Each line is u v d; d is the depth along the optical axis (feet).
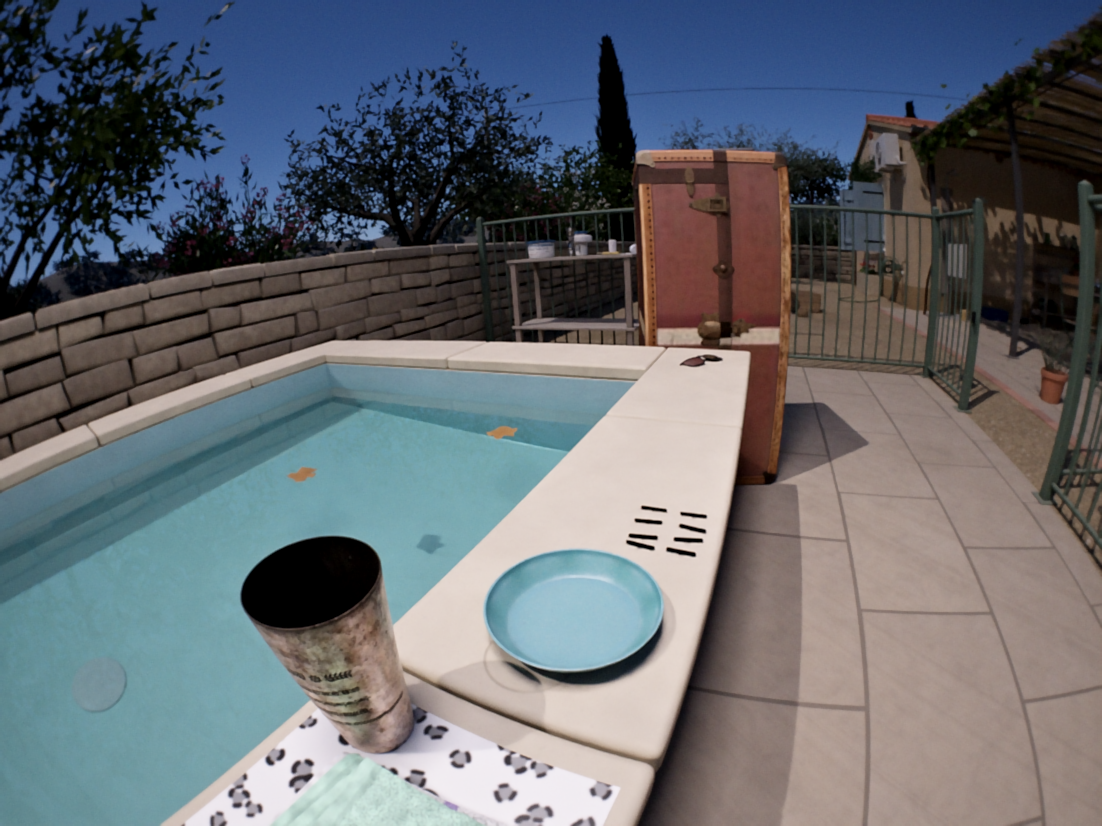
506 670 1.007
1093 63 2.755
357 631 0.641
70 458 2.635
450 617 1.200
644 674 0.959
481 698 0.932
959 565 2.873
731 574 3.554
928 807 1.123
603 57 43.557
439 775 0.709
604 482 1.927
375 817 0.532
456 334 11.875
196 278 5.577
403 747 0.773
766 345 4.453
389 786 0.598
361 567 0.830
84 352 4.067
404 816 0.542
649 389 3.121
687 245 4.304
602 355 4.202
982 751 1.247
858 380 8.248
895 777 1.419
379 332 9.427
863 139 23.753
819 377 8.649
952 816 0.978
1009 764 1.035
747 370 3.423
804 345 11.571
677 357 3.947
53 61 4.682
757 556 3.724
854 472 4.841
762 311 4.359
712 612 3.161
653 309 4.548
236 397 4.392
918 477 4.429
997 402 6.179
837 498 4.385
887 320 15.202
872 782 1.459
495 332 13.631
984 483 3.926
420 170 20.480
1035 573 2.340
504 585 1.253
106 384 4.411
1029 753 0.996
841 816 1.339
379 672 0.697
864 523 3.852
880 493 4.296
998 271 15.039
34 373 3.371
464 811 0.601
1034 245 13.339
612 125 44.885
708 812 1.621
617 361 3.947
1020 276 8.247
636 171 4.584
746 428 4.753
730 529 4.194
